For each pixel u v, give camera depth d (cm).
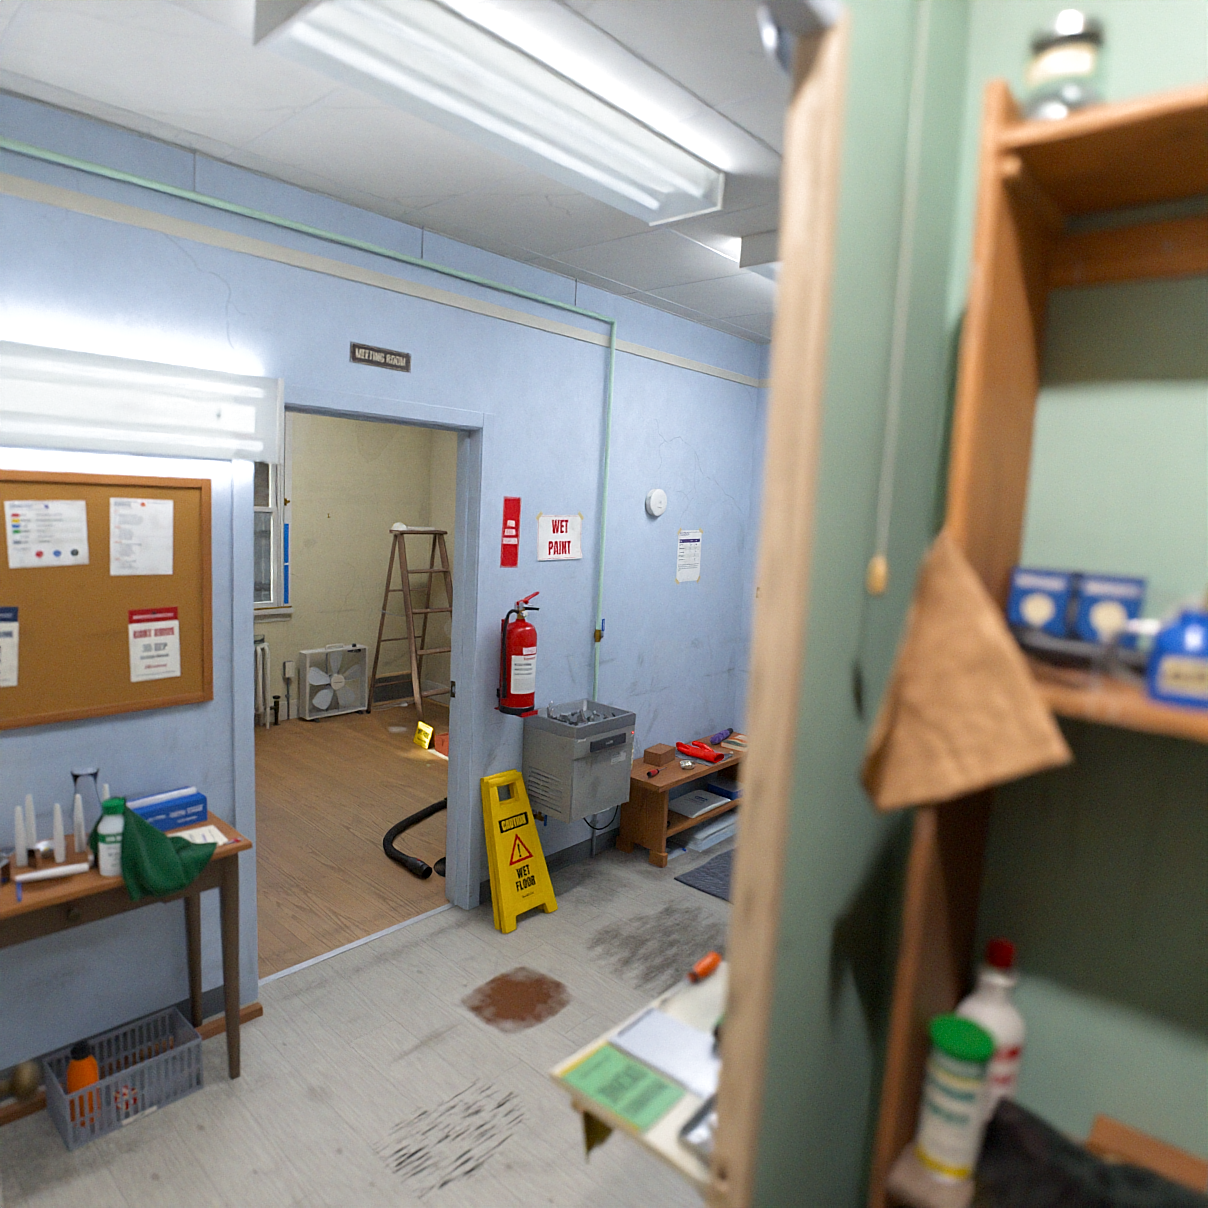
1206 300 89.7
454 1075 243.7
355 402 276.2
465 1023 268.8
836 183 81.8
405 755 543.4
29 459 208.2
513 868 335.7
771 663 89.2
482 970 300.3
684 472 424.0
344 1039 256.9
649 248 299.0
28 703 213.4
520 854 340.0
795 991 98.7
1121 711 77.1
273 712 602.2
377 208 269.5
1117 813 98.9
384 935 320.3
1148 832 96.7
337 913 334.9
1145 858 97.0
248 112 201.8
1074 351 99.3
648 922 342.0
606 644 393.4
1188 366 91.3
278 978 286.9
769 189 236.8
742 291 351.6
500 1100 234.4
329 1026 262.8
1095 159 82.2
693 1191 205.3
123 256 218.6
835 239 83.5
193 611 243.8
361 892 353.9
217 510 246.9
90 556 220.8
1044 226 96.2
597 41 163.7
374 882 363.8
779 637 88.3
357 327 274.6
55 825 206.7
